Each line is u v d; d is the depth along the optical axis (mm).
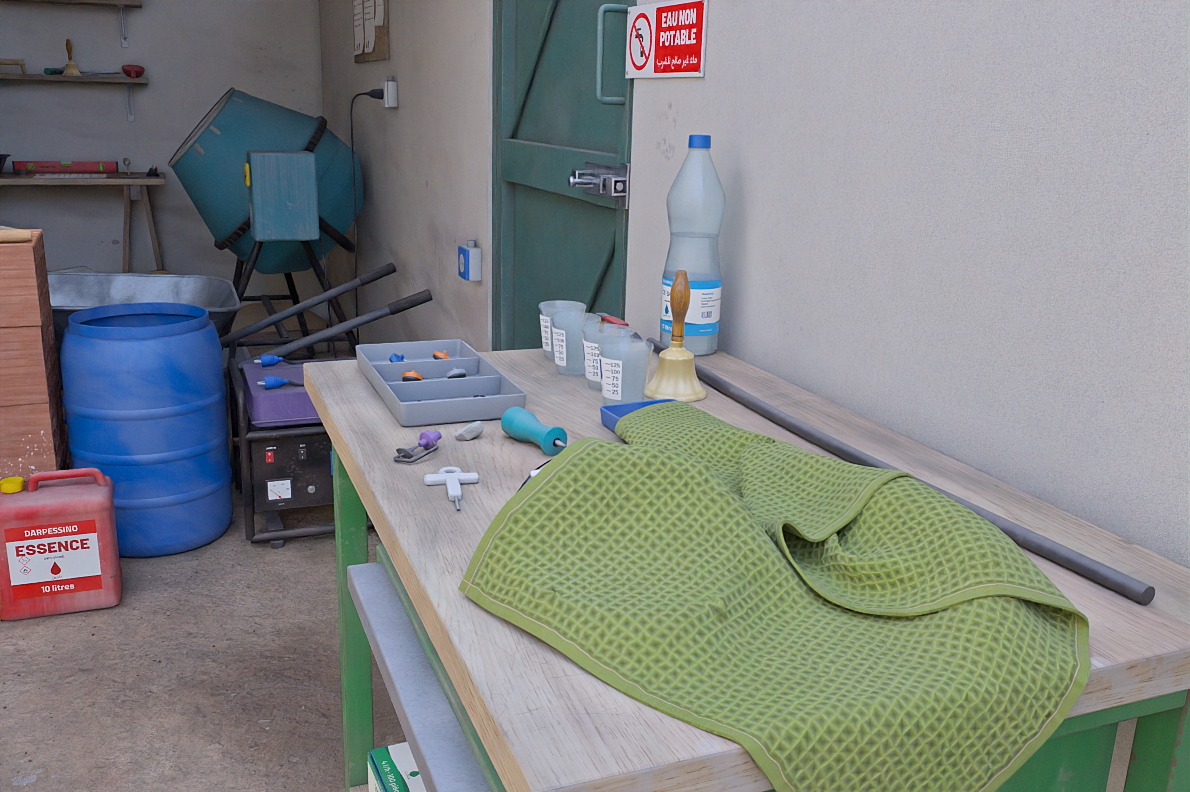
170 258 5322
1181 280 890
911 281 1214
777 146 1456
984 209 1098
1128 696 736
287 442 2844
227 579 2690
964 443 1152
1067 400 1014
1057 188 1006
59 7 4863
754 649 719
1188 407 893
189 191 4056
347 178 4103
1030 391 1057
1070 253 997
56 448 2766
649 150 1838
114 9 4945
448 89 3067
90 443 2701
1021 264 1056
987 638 711
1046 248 1024
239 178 3934
